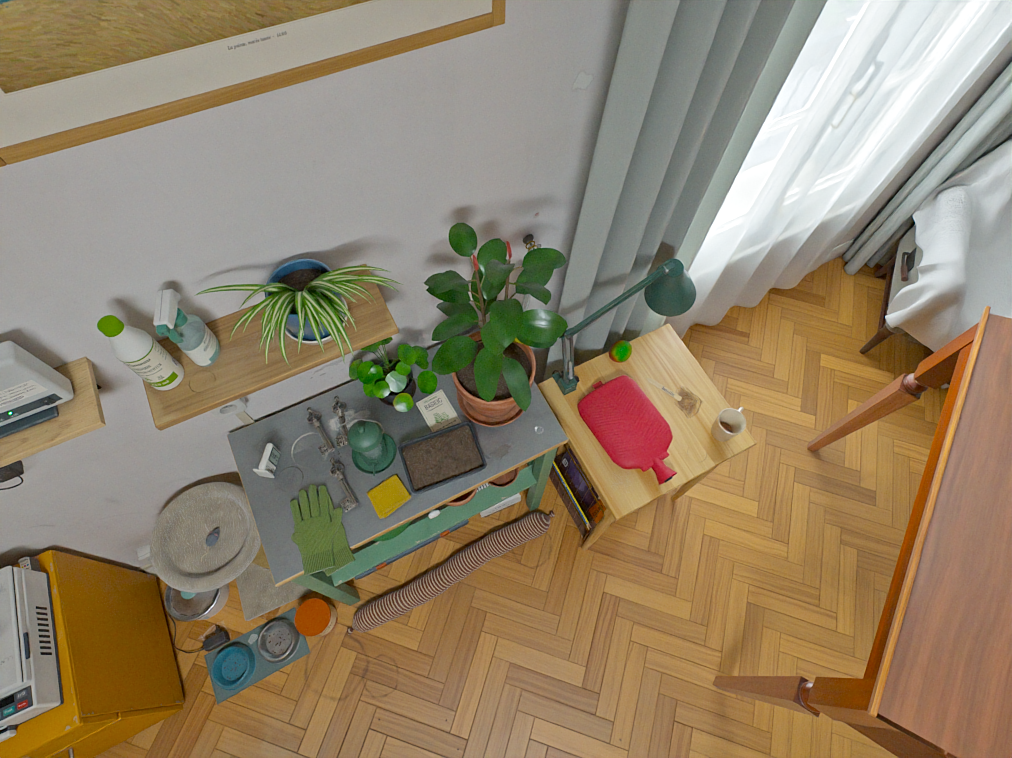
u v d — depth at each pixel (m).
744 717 1.993
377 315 1.217
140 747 1.894
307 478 1.499
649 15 0.887
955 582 1.249
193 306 1.143
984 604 1.216
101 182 0.859
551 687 2.011
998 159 2.204
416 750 1.915
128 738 1.844
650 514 2.292
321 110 0.930
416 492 1.445
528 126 1.175
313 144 0.973
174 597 2.008
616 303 1.421
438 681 2.006
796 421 2.496
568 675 2.029
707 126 1.132
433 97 1.010
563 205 1.455
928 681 1.163
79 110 0.754
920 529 1.319
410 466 1.489
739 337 2.674
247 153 0.930
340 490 1.489
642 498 1.610
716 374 2.583
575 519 2.252
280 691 1.976
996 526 1.293
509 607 2.120
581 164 1.356
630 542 2.240
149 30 0.719
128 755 1.883
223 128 0.878
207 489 1.660
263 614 2.080
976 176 2.289
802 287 2.815
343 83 0.910
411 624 2.083
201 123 0.856
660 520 2.283
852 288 2.823
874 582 2.209
